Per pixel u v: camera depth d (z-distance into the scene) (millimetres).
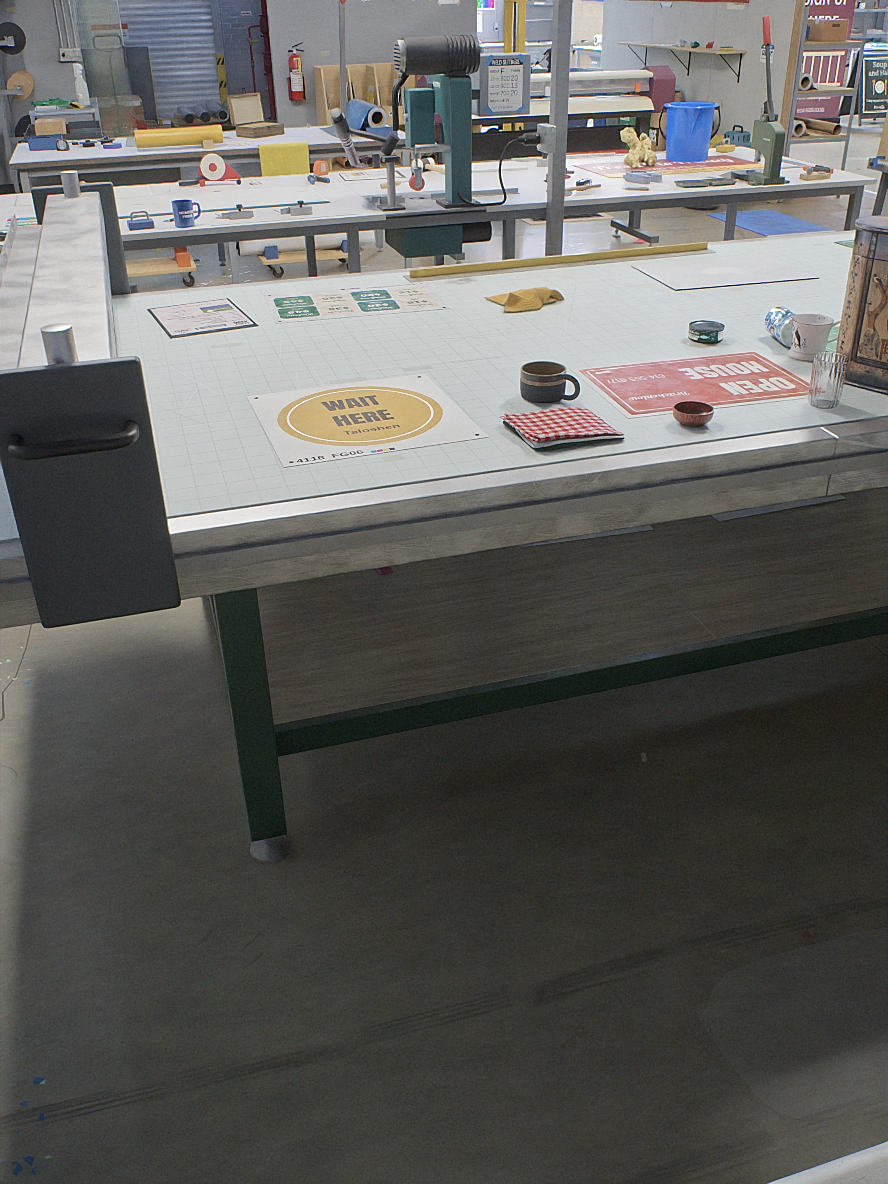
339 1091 1802
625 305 2758
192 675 2906
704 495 1932
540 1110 1765
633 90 6870
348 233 4257
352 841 2332
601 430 1955
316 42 10089
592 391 2184
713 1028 1896
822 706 2731
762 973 2000
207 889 2214
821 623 2584
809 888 2185
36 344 1604
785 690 2795
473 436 1977
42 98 9644
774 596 2704
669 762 2548
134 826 2385
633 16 10496
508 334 2547
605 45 11174
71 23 9396
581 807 2415
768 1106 1761
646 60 10397
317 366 2360
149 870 2265
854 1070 1816
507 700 2395
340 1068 1841
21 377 1430
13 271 2307
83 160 5892
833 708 2722
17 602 1638
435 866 2262
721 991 1966
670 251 3258
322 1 9928
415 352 2436
